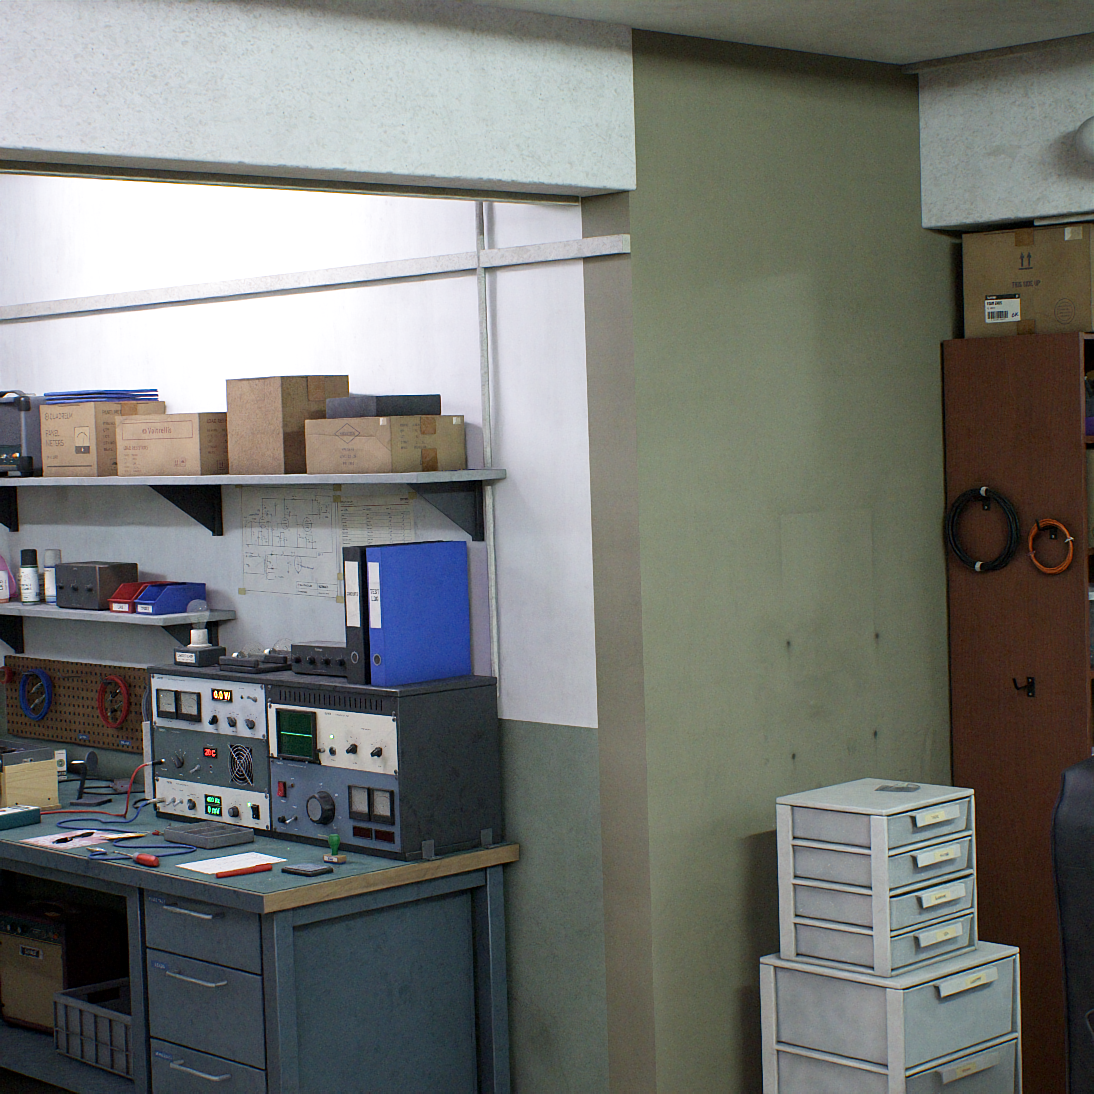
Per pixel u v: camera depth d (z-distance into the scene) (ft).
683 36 16.879
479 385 17.791
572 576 17.174
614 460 16.781
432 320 18.143
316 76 14.468
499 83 15.544
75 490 22.047
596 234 16.773
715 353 17.176
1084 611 18.178
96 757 20.397
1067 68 17.803
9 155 13.307
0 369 22.907
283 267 19.486
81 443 20.372
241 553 20.156
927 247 18.947
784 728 17.793
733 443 17.331
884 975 16.273
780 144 17.649
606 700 16.993
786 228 17.714
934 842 16.621
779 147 17.642
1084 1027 12.838
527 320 17.356
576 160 16.058
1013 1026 17.114
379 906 16.920
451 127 15.253
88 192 21.570
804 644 17.943
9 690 23.033
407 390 18.414
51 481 20.632
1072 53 17.763
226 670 18.743
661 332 16.768
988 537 18.798
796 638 17.875
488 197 16.148
